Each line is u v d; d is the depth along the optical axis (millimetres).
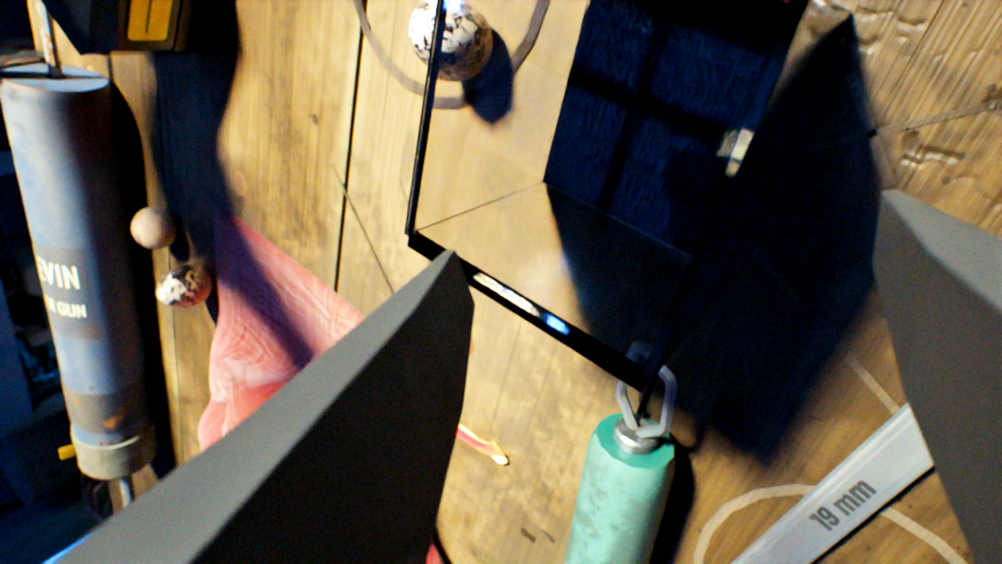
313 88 274
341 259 301
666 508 230
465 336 86
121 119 391
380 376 66
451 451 80
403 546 70
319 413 58
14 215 2128
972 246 53
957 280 50
